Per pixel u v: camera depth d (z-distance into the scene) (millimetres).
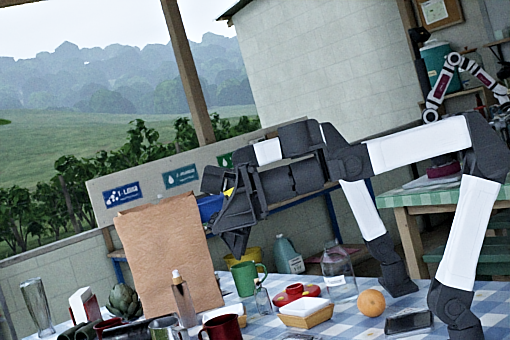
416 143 1190
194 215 2137
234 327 1679
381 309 1620
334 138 1766
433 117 3358
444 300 1200
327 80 7207
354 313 1719
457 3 5602
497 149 1173
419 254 3424
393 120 6602
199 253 2144
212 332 1674
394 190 3489
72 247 4197
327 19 6959
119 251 4237
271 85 7998
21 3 4188
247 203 1190
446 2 5696
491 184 1189
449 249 1218
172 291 2152
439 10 5778
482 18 5482
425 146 1191
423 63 3458
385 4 6284
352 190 1797
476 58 5639
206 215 4215
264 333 1767
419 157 1193
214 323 1738
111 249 4321
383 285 1856
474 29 5575
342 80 7025
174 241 2135
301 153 1182
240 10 8094
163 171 4547
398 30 6246
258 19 7864
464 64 3322
